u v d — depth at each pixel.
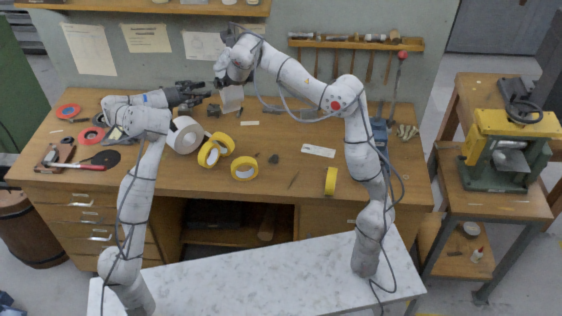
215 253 2.573
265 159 1.866
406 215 1.771
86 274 2.482
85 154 1.894
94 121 2.030
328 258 1.561
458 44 3.966
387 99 2.133
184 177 1.797
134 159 1.871
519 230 2.673
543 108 2.074
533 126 1.659
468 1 3.662
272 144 1.931
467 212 1.787
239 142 1.941
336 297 1.457
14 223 2.191
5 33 2.436
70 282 2.447
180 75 2.133
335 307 1.433
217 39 1.965
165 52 2.042
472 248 2.299
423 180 1.778
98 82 2.210
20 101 2.596
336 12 1.822
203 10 1.683
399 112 2.079
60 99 2.165
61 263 2.527
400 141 1.939
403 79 2.039
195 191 1.754
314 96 1.137
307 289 1.478
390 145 1.922
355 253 1.451
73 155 1.890
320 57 1.989
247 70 1.303
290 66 1.154
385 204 1.266
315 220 1.851
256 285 1.489
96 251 2.212
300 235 1.945
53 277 2.470
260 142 1.940
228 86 1.517
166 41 1.996
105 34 1.997
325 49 1.956
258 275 1.516
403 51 1.584
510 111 1.641
